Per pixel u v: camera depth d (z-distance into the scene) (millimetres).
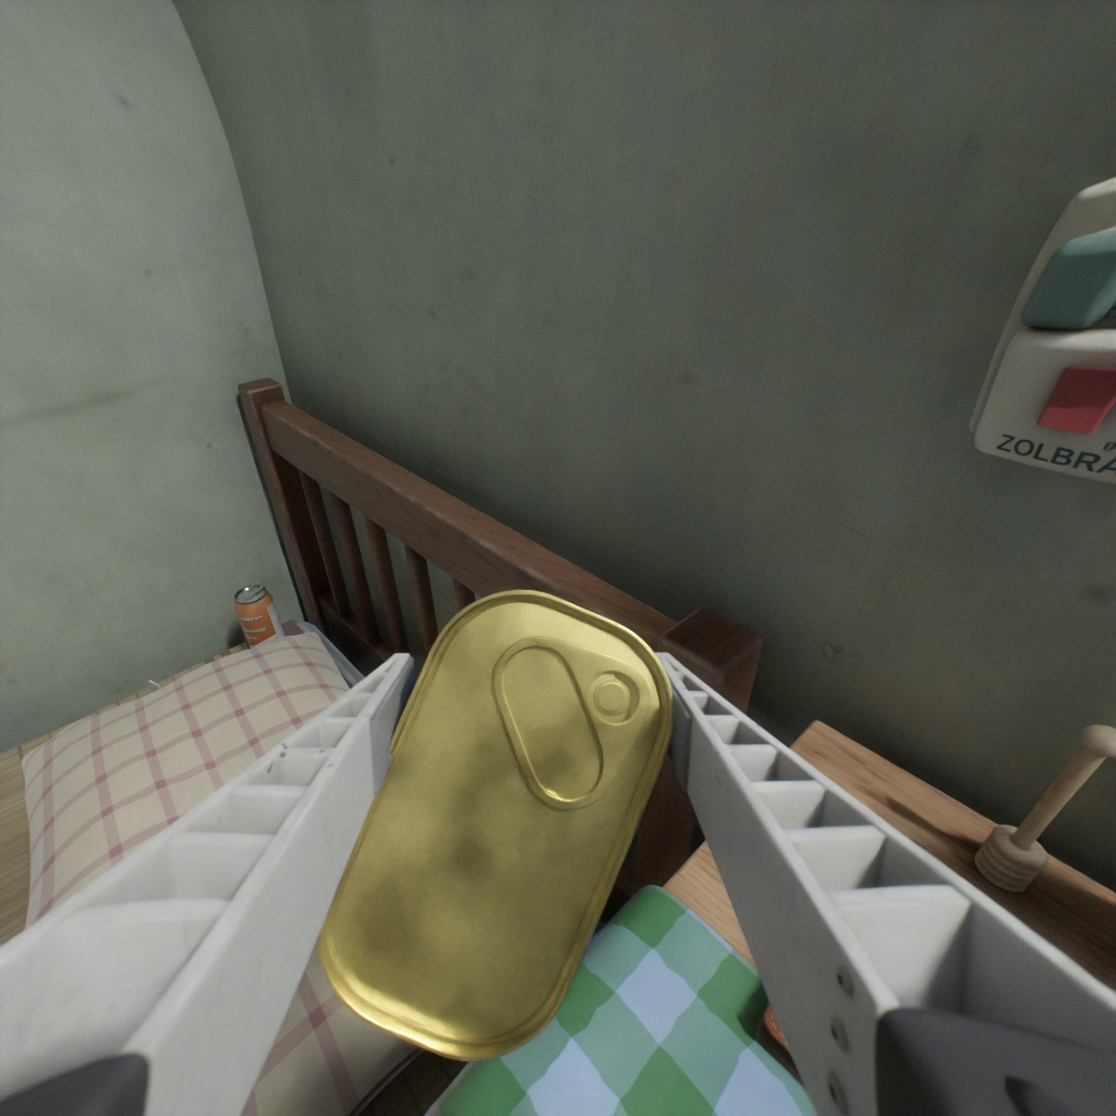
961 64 240
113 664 902
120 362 760
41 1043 66
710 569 437
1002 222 243
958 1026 54
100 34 672
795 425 346
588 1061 237
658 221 358
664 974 263
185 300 783
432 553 608
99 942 64
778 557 391
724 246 334
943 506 304
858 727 397
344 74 520
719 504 408
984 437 211
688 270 357
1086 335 183
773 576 399
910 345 285
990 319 257
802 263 307
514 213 440
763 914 82
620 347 418
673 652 381
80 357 731
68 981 65
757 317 337
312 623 1078
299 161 637
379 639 930
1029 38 230
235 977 63
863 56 257
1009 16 232
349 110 535
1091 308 180
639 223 368
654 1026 247
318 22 519
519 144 410
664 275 370
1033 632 294
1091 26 224
